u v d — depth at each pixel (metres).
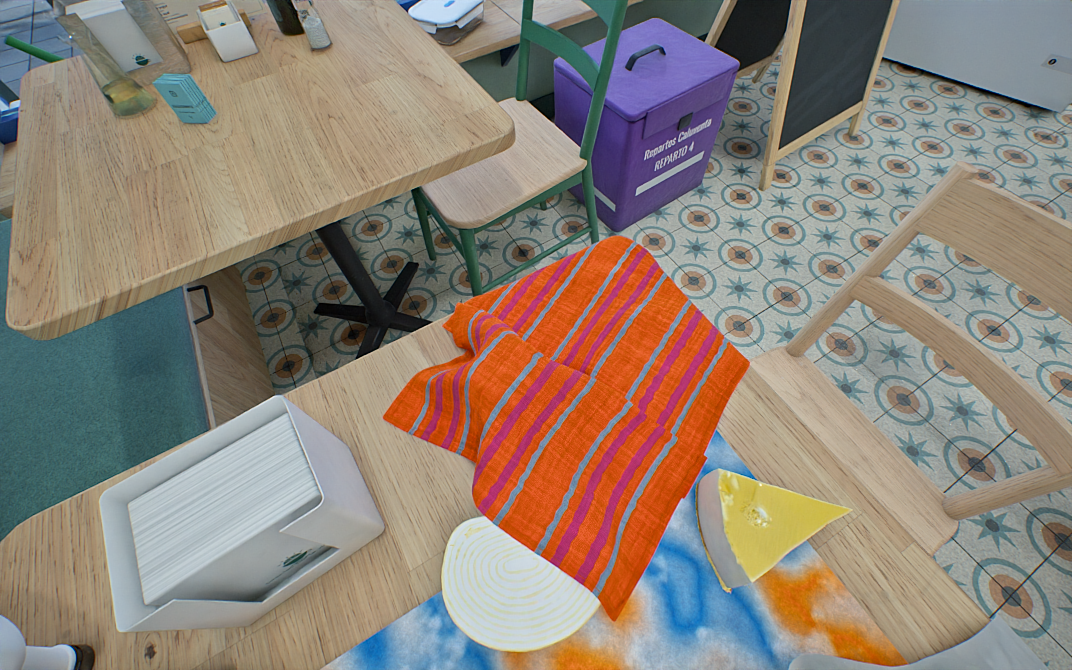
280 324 1.431
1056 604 0.963
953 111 1.886
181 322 0.893
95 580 0.388
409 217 1.669
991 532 1.041
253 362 1.186
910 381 1.248
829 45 1.437
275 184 0.660
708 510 0.363
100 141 0.734
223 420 0.887
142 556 0.296
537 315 0.517
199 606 0.293
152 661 0.356
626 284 0.534
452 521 0.403
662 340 0.473
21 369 0.825
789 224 1.579
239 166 0.686
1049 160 1.704
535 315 0.517
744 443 0.431
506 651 0.348
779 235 1.553
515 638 0.334
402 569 0.384
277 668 0.350
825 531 0.388
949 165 1.710
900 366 1.273
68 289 0.567
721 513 0.343
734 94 2.011
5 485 0.711
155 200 0.651
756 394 0.457
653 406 0.433
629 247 0.566
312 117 0.748
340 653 0.354
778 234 1.556
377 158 0.684
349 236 1.628
